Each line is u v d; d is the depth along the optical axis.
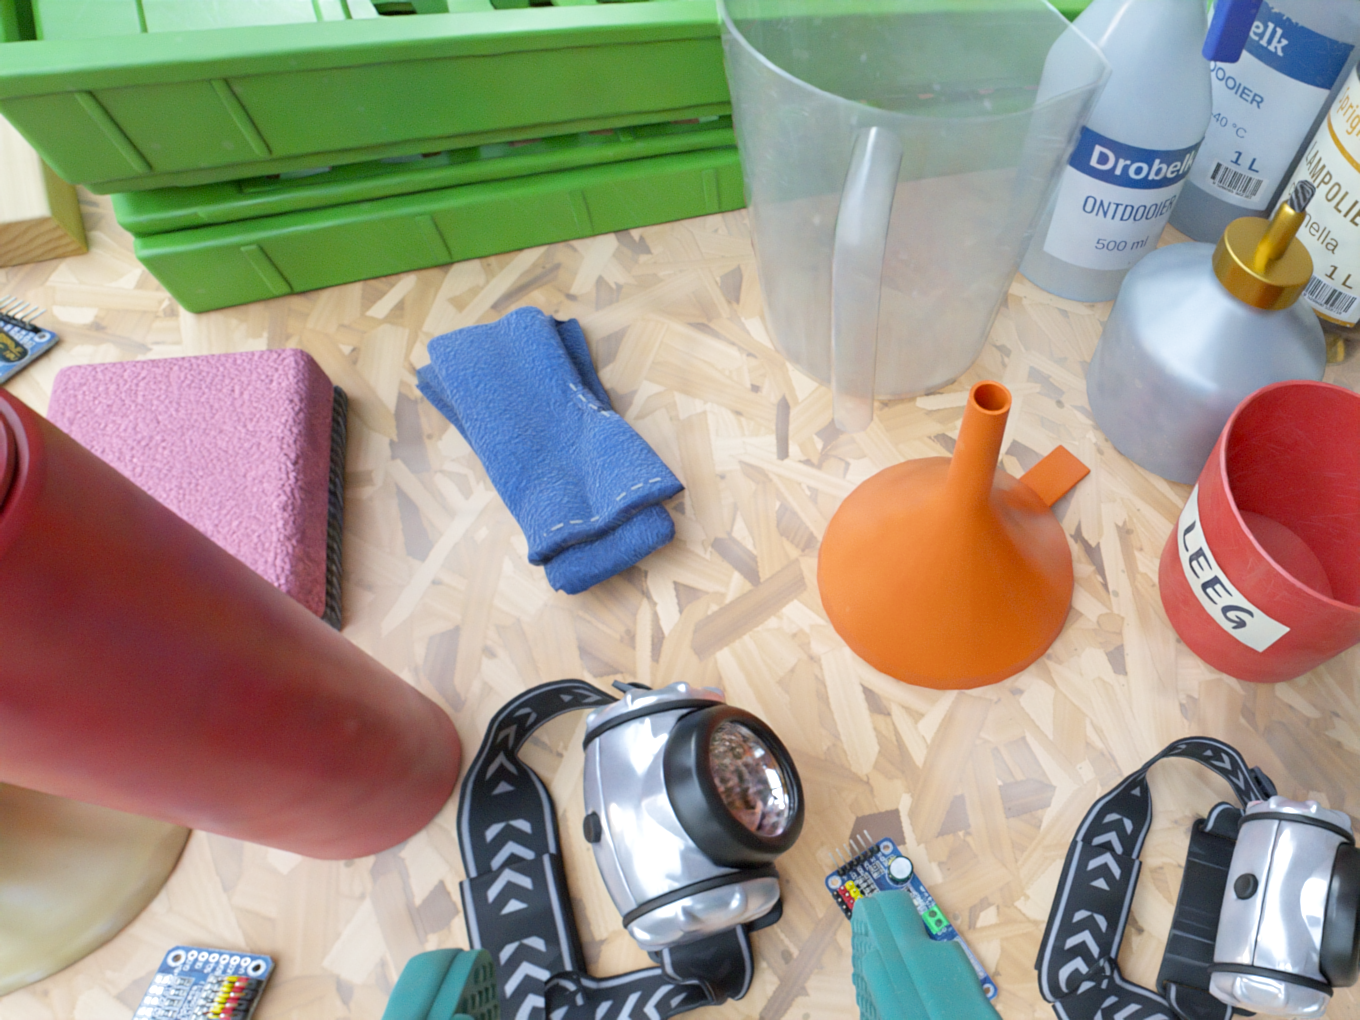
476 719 0.227
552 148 0.280
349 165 0.246
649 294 0.310
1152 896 0.286
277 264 0.242
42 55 0.170
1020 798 0.284
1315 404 0.316
